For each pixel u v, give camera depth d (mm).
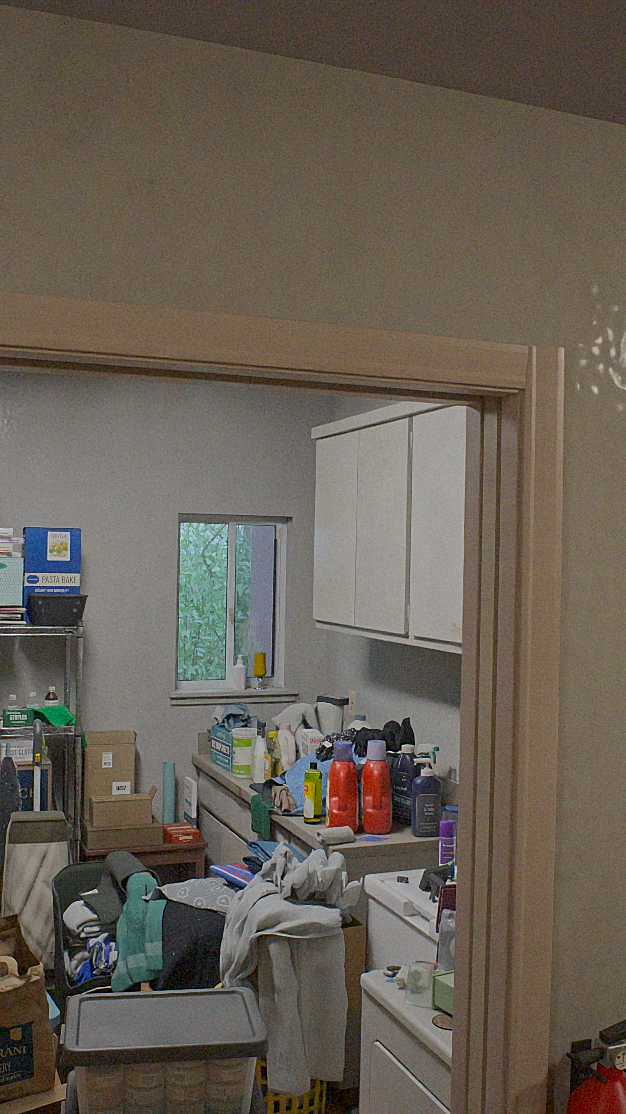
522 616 1428
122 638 4943
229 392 5122
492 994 1460
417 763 3771
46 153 1211
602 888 1487
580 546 1470
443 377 1383
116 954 3602
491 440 1496
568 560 1464
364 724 4502
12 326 1189
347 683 5049
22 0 1182
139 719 4972
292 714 4555
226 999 2460
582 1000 1477
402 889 2995
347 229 1345
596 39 1248
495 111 1421
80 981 3608
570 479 1464
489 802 1481
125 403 4943
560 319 1458
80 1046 2199
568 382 1463
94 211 1232
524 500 1428
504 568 1458
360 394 1475
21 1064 2868
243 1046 2217
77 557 4656
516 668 1434
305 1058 2919
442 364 1381
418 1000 2219
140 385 4968
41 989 2883
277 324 1296
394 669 4583
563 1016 1466
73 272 1223
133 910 3618
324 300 1334
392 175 1367
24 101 1202
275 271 1311
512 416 1446
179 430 5035
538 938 1434
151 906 3570
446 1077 2004
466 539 1556
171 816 4920
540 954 1434
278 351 1302
